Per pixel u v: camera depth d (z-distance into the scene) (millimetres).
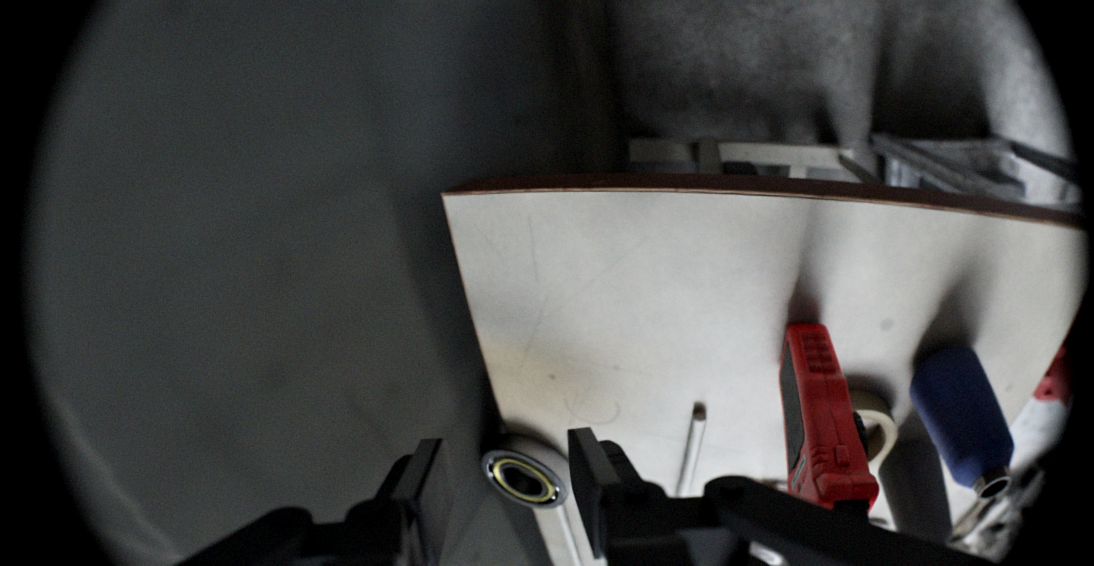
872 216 183
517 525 525
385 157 269
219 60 137
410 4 264
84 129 79
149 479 106
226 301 161
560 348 321
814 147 689
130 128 101
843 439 140
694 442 302
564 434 378
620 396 323
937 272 176
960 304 175
